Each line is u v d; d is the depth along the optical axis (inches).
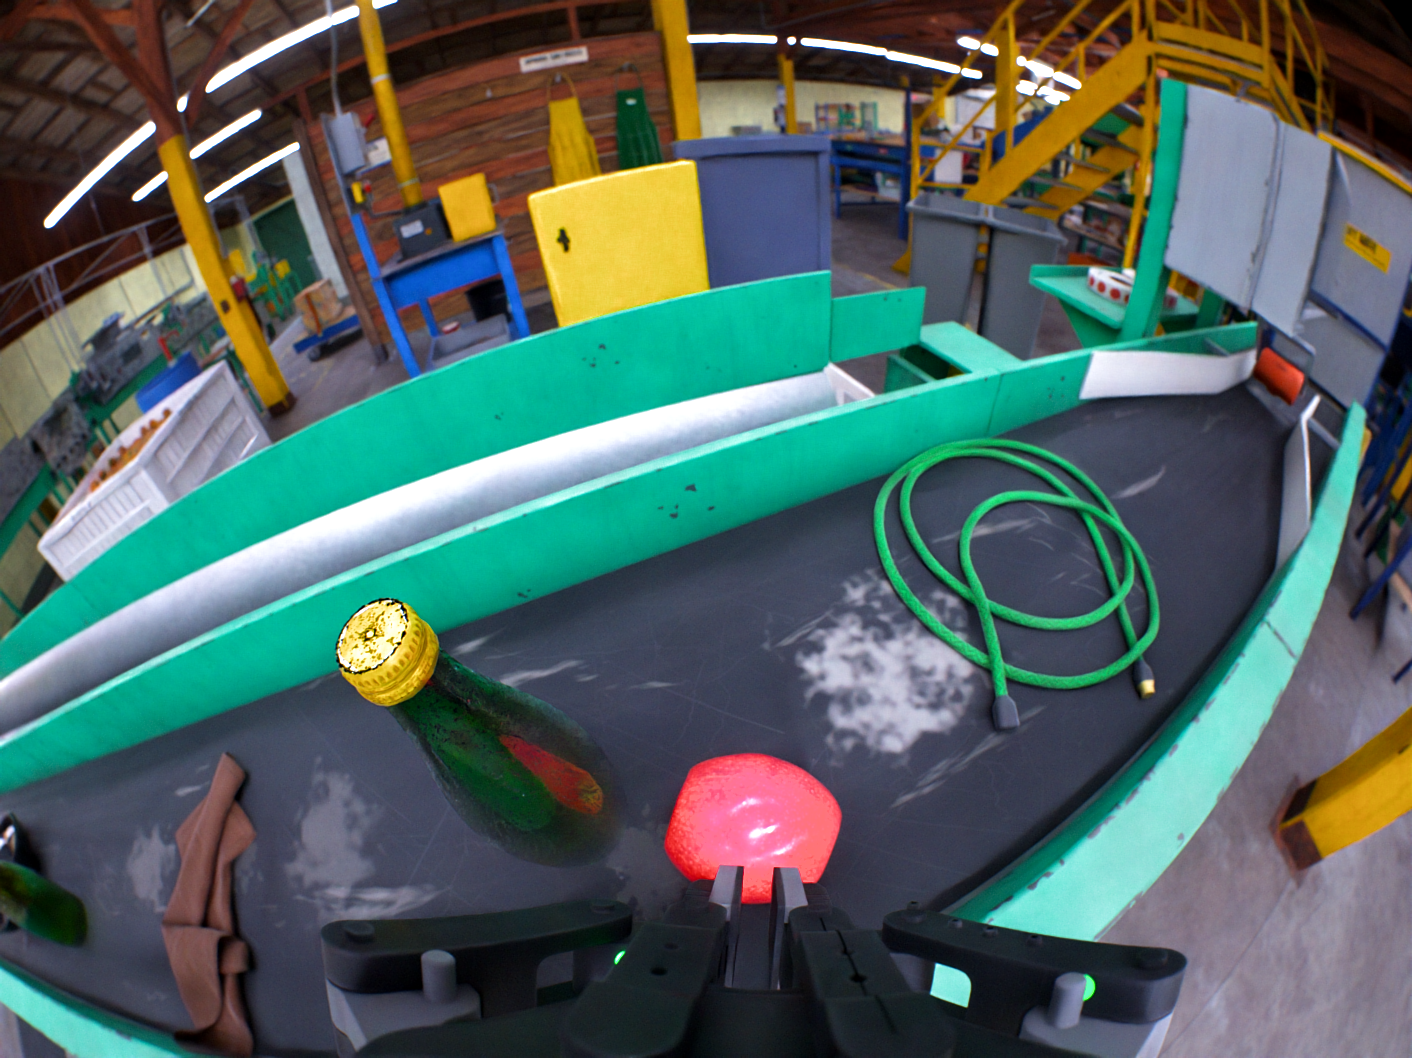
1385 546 34.32
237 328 98.32
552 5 163.50
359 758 11.28
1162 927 22.96
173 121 46.78
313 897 8.45
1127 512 13.81
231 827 9.28
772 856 6.67
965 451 16.47
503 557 13.28
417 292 71.61
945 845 8.53
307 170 81.92
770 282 22.21
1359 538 41.03
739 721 11.27
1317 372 30.47
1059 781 8.80
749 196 57.61
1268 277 9.44
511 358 20.49
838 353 26.90
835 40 257.97
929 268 57.15
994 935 2.32
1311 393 19.05
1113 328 20.03
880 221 188.82
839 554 14.31
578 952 2.94
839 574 13.82
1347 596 35.68
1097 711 9.65
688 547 15.21
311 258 215.97
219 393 81.25
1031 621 11.50
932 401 15.10
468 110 90.84
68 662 15.98
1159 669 9.86
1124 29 67.94
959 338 28.04
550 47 85.02
